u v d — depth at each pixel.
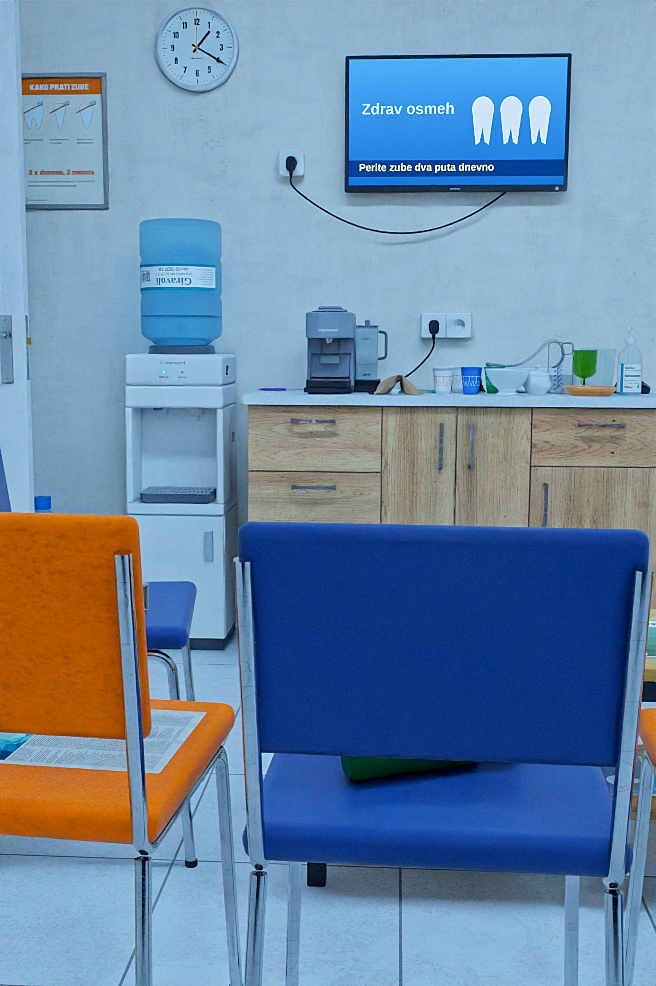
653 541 3.454
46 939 1.928
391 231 3.810
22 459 3.520
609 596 1.152
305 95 3.768
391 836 1.252
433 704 1.205
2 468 2.465
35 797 1.340
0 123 3.385
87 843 2.296
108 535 1.212
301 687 1.215
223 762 1.681
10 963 1.853
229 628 3.783
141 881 1.308
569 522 3.463
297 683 1.214
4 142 3.391
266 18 3.742
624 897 2.084
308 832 1.262
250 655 1.190
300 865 1.687
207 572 3.652
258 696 1.212
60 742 1.523
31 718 1.290
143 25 3.771
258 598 1.192
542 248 3.785
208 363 3.559
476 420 3.439
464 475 3.465
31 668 1.272
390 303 3.843
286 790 1.365
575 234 3.772
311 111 3.774
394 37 3.724
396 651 1.192
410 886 2.122
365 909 2.035
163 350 3.616
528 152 3.688
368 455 3.475
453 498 3.476
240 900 2.065
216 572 3.650
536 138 3.680
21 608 1.253
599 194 3.750
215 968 1.842
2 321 3.460
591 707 1.188
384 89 3.690
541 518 3.467
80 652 1.257
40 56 3.807
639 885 1.712
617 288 3.787
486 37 3.705
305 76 3.759
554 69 3.647
